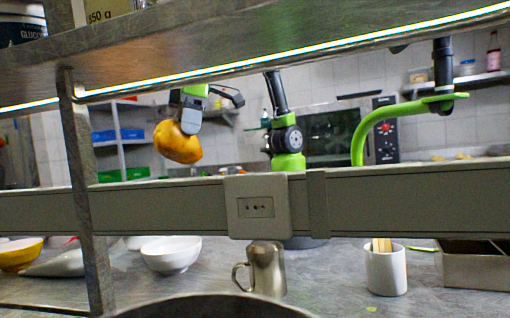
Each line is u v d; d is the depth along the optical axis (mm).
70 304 661
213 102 3316
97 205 509
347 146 2644
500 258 538
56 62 405
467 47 2513
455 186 334
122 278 770
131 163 3779
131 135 3268
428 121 2661
